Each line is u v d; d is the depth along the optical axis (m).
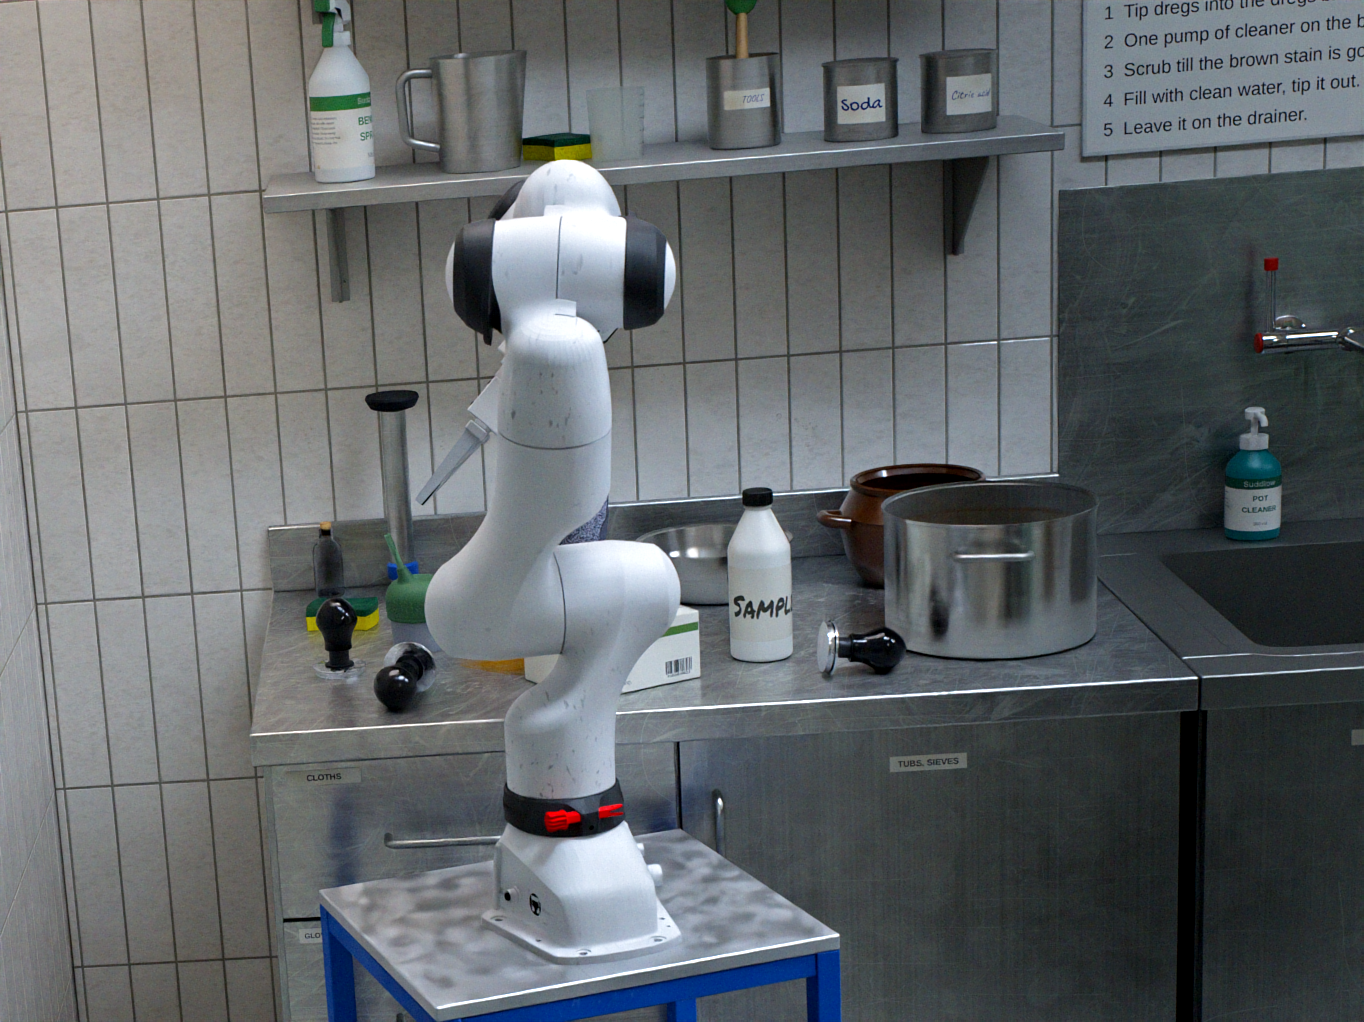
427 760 3.224
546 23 3.635
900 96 3.626
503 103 3.480
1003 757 3.169
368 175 3.538
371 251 3.737
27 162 3.740
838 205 3.672
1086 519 3.219
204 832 3.989
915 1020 3.266
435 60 3.486
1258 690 3.103
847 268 3.693
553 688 2.849
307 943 3.300
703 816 3.216
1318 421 3.695
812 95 3.634
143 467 3.845
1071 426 3.723
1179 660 3.170
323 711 3.276
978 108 3.447
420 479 3.819
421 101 3.676
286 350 3.784
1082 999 3.243
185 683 3.928
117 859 4.011
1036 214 3.654
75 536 3.881
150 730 3.952
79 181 3.741
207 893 4.015
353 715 3.249
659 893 2.961
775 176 3.667
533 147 3.592
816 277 3.700
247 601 3.887
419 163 3.688
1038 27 3.588
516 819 2.873
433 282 3.742
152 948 4.046
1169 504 3.741
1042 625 3.218
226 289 3.767
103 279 3.776
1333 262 3.636
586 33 3.635
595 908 2.799
